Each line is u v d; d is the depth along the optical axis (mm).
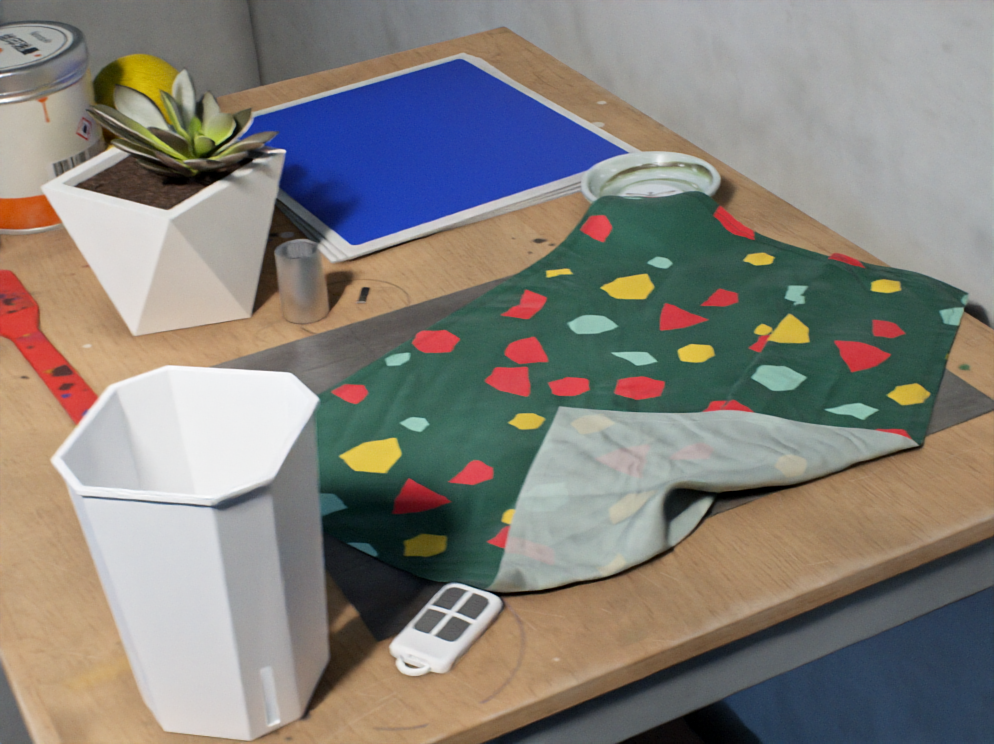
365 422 1019
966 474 934
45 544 942
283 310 1133
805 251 1159
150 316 1118
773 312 1092
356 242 1209
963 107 1105
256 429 810
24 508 973
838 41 1205
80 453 764
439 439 997
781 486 935
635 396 1021
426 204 1253
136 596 758
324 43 2200
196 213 1070
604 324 1095
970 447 955
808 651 890
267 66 2454
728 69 1346
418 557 904
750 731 1662
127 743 804
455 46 1535
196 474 830
